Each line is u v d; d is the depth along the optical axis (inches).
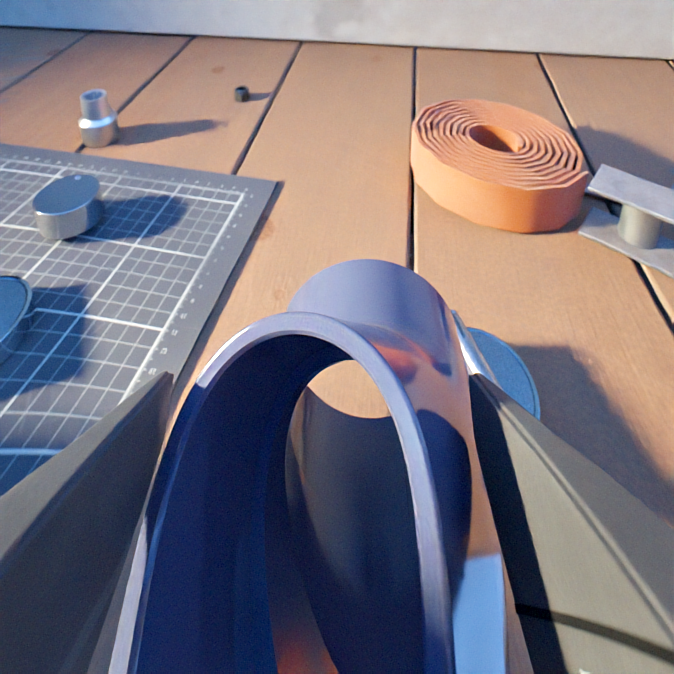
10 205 14.93
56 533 3.21
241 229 13.93
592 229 13.80
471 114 16.53
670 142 17.63
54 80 21.97
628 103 19.93
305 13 24.49
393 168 16.39
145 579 4.19
